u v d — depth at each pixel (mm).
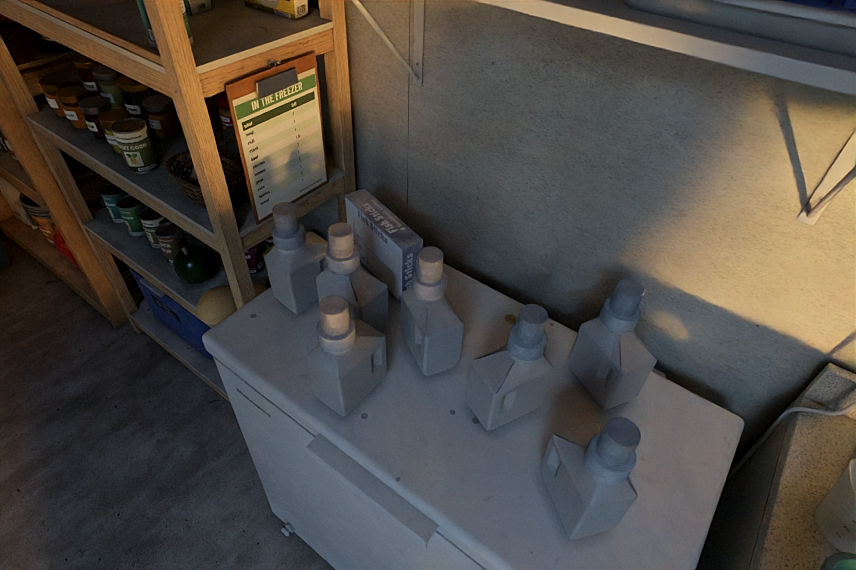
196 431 1833
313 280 1074
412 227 1402
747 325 968
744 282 927
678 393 994
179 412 1885
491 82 1022
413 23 1058
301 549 1565
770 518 780
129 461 1745
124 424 1843
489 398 846
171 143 1416
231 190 1155
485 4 944
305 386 975
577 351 973
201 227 1168
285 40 1028
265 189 1141
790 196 810
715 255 933
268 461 1286
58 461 1737
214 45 979
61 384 1952
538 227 1144
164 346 1994
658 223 967
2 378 1963
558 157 1021
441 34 1032
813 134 750
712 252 934
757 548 767
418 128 1201
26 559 1523
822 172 768
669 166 899
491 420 876
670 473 875
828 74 467
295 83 1072
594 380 944
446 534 818
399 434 911
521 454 891
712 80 790
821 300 865
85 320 2182
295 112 1114
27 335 2113
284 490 1350
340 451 901
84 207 1733
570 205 1063
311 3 1194
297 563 1537
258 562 1535
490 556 773
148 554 1541
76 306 2236
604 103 909
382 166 1345
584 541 791
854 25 456
